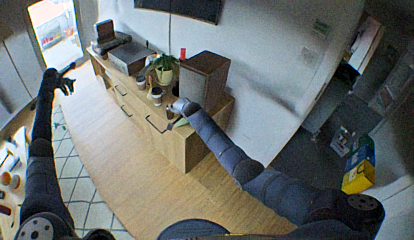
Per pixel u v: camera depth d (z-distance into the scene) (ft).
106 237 0.475
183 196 4.126
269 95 3.024
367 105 9.207
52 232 0.293
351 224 0.377
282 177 1.102
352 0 0.962
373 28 5.677
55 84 1.208
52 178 0.652
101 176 4.022
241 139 4.309
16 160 2.096
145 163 4.541
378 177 3.340
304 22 1.738
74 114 5.198
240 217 3.921
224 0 2.298
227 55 3.101
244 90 3.369
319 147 5.689
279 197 0.977
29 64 4.187
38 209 0.364
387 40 4.799
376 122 8.079
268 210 4.084
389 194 1.856
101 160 4.325
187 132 2.882
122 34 5.251
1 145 3.178
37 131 0.875
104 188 3.829
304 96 2.464
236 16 2.405
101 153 4.464
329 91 4.146
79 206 3.251
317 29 1.625
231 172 1.532
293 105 2.773
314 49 1.906
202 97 2.716
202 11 2.523
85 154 4.316
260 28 2.294
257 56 2.690
